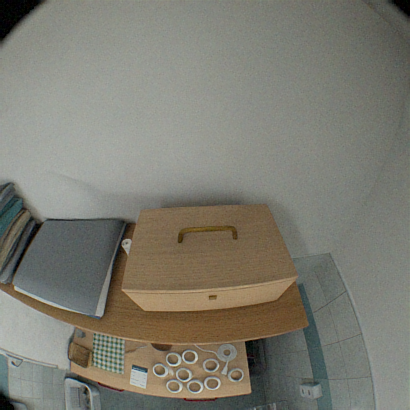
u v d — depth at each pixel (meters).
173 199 0.399
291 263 0.245
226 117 0.277
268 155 0.336
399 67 0.122
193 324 0.264
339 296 0.549
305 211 0.462
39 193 0.323
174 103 0.250
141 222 0.295
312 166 0.357
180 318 0.270
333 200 0.439
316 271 0.743
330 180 0.387
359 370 0.296
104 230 0.375
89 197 0.365
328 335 0.555
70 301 0.230
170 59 0.192
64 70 0.146
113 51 0.157
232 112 0.271
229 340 0.244
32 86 0.130
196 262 0.243
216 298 0.233
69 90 0.180
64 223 0.381
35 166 0.265
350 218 0.508
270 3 0.111
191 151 0.320
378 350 0.263
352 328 0.425
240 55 0.195
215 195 0.401
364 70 0.173
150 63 0.191
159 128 0.280
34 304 0.211
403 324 0.210
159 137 0.292
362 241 0.465
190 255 0.251
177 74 0.213
